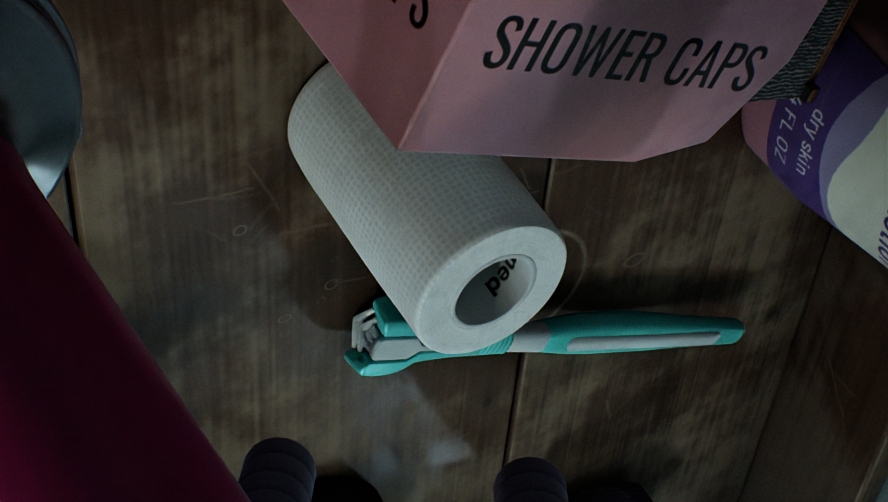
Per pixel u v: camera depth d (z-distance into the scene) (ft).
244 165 1.420
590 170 1.691
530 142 1.003
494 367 1.853
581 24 0.952
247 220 1.470
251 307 1.556
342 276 1.597
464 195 1.273
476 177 1.289
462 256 1.247
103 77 1.272
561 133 1.013
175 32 1.279
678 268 1.915
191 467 0.504
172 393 0.535
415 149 0.951
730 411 2.244
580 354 1.933
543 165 1.643
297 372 1.665
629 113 1.036
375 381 1.749
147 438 0.505
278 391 1.671
